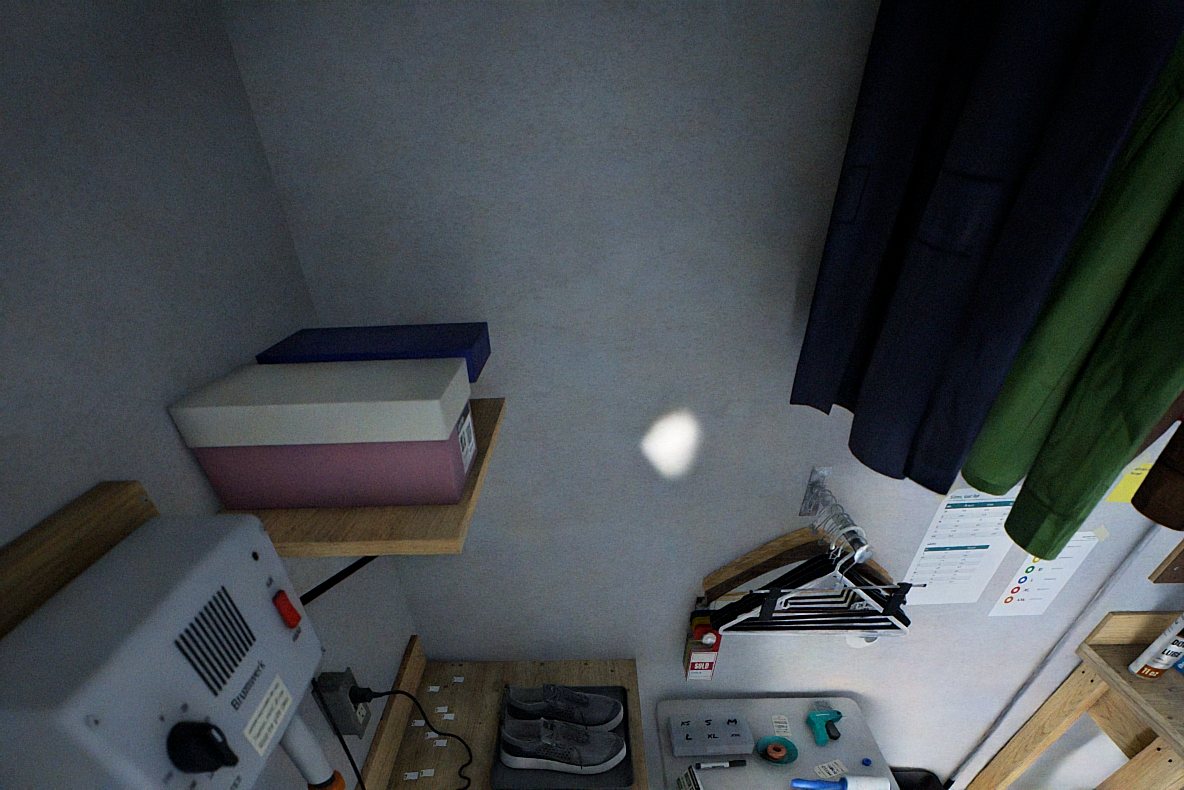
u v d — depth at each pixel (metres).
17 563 0.389
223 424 0.570
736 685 1.529
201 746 0.390
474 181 0.771
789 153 0.746
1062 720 1.494
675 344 0.916
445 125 0.730
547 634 1.397
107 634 0.363
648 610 1.336
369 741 1.092
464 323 0.814
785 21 0.662
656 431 1.021
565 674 1.362
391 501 0.634
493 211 0.794
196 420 0.567
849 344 0.700
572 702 1.174
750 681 1.517
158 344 0.561
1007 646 1.409
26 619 0.381
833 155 0.747
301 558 0.838
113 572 0.421
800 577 1.048
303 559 0.844
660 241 0.817
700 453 1.050
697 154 0.748
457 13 0.661
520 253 0.829
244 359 0.702
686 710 1.492
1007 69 0.408
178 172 0.591
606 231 0.809
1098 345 0.494
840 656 1.442
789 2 0.652
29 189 0.432
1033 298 0.398
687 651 1.356
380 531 0.595
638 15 0.660
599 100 0.712
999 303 0.428
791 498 1.116
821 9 0.655
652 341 0.913
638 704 1.278
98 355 0.492
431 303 0.878
